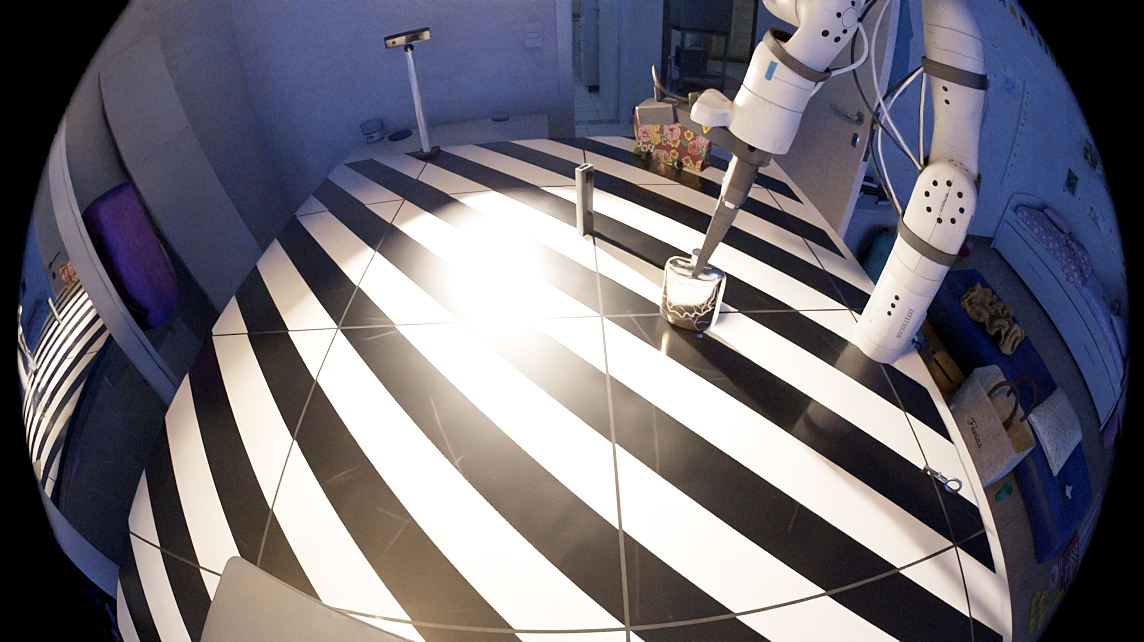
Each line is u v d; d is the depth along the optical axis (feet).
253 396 1.872
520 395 1.871
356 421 1.781
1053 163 5.806
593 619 1.221
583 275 2.426
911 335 1.772
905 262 1.559
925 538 1.245
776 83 1.120
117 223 1.808
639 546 1.396
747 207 2.955
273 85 5.056
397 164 3.750
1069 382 4.725
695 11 13.056
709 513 1.464
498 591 1.293
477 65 5.482
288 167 6.162
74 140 1.547
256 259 4.902
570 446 1.692
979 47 0.811
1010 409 3.841
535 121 5.793
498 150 3.781
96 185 2.241
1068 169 5.329
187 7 2.760
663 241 2.644
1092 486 2.844
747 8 18.861
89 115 1.690
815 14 0.872
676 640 1.151
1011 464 3.348
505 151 3.753
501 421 1.781
